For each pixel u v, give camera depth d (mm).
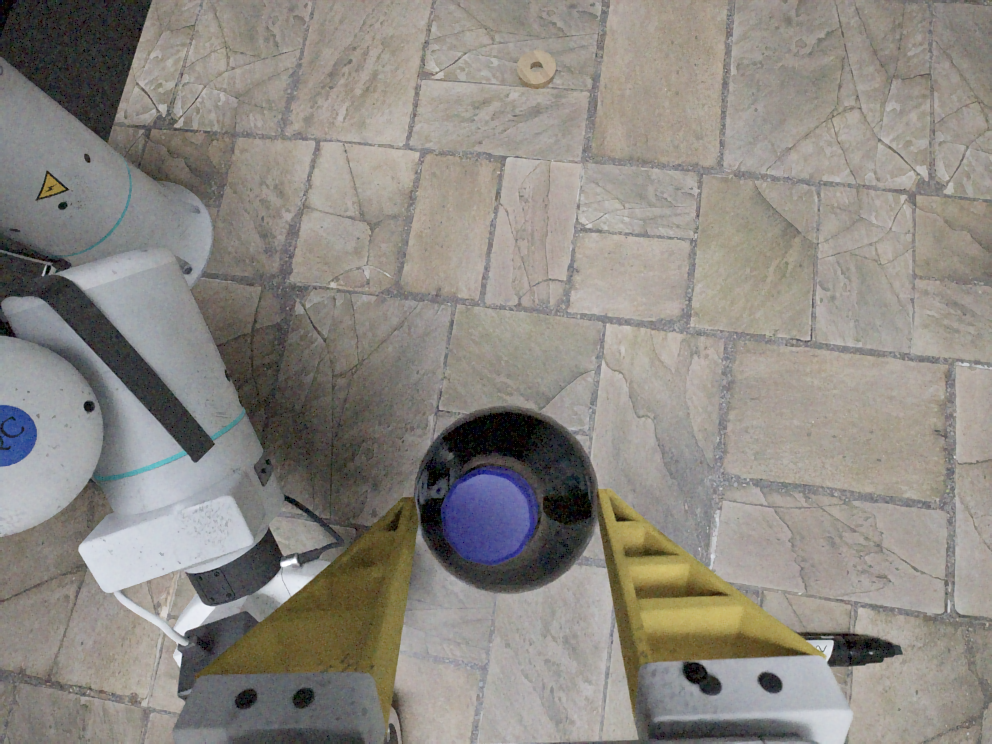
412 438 635
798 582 575
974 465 583
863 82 675
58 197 513
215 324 680
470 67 721
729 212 657
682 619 143
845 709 116
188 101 745
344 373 656
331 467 636
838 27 692
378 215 691
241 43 757
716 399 617
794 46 692
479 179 690
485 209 681
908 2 691
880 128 662
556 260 662
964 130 654
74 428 319
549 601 591
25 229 522
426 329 658
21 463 298
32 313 329
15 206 493
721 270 644
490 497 153
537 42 720
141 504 366
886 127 662
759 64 690
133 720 600
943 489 581
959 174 644
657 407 620
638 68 702
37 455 304
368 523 621
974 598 559
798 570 577
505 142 697
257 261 692
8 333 378
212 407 381
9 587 638
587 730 564
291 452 643
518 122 700
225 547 364
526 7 732
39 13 1950
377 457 634
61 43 1915
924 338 612
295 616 146
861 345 616
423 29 738
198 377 374
